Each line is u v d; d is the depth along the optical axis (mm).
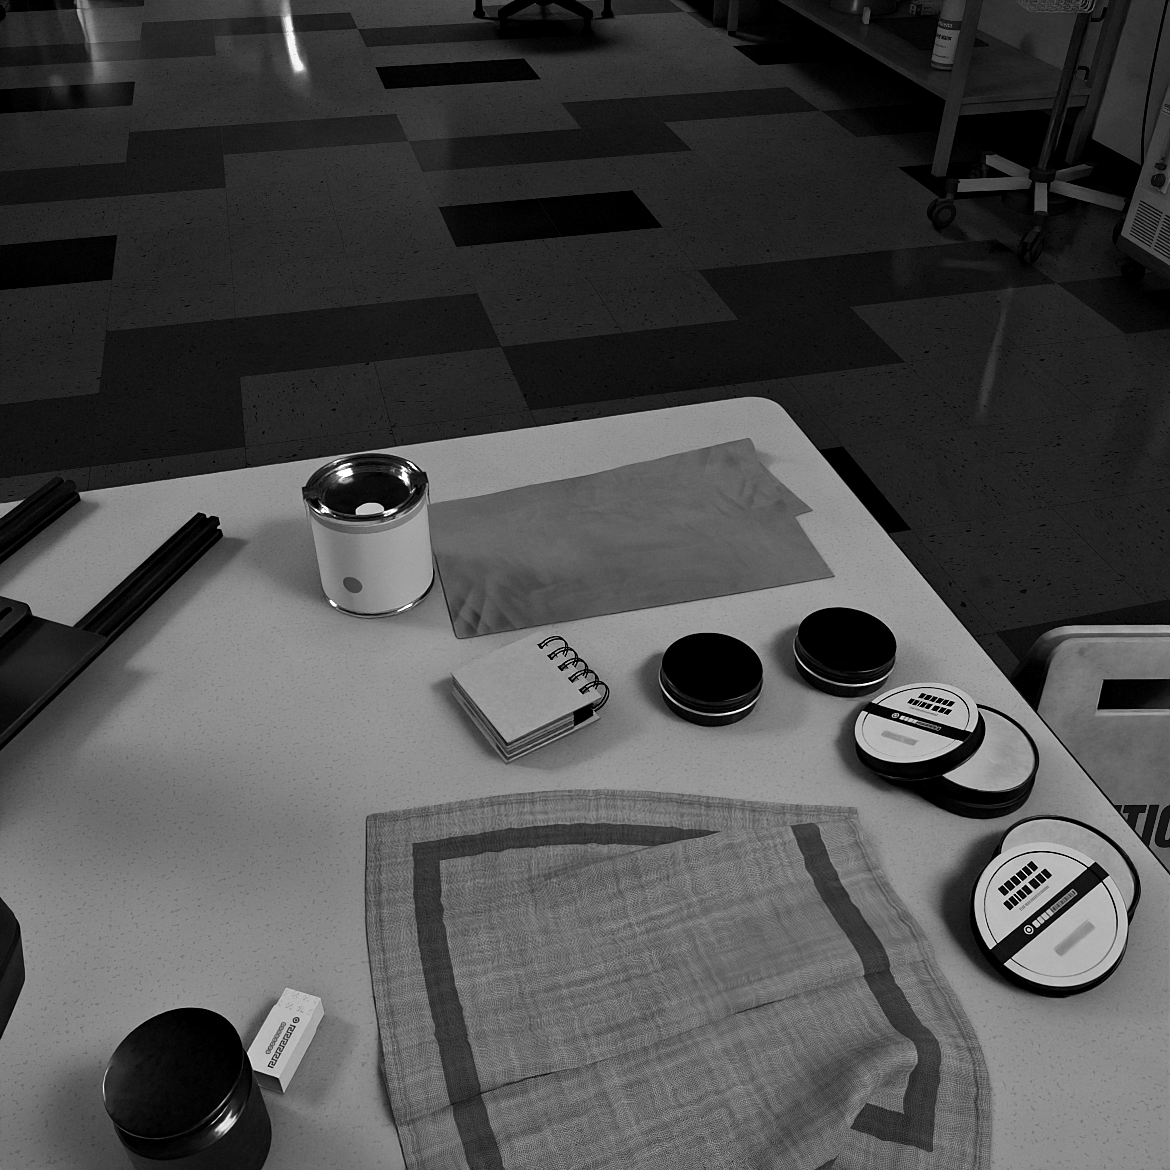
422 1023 585
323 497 811
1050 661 1028
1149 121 3432
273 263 3077
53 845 671
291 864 663
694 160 3756
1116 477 2329
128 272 3019
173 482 964
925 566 2090
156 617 830
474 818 690
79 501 941
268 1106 553
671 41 4912
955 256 3182
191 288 2949
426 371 2628
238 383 2572
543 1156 535
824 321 2858
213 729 745
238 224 3281
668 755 733
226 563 880
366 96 4241
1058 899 615
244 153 3743
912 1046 564
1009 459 2376
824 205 3465
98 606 807
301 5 5308
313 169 3637
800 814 696
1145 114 3067
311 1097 556
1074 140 3679
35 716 749
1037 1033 588
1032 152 3869
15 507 898
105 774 714
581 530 916
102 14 5122
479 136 3910
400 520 791
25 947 618
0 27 4922
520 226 3301
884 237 3279
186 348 2697
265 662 795
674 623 833
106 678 780
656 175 3643
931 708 726
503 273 3050
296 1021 570
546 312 2873
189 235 3214
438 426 2442
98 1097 555
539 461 998
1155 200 2897
